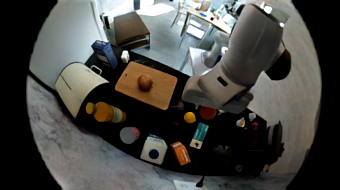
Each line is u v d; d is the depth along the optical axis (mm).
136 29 1321
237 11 282
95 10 308
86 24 323
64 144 99
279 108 560
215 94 136
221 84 141
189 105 557
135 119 464
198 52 932
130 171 240
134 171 254
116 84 485
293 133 243
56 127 110
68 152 92
